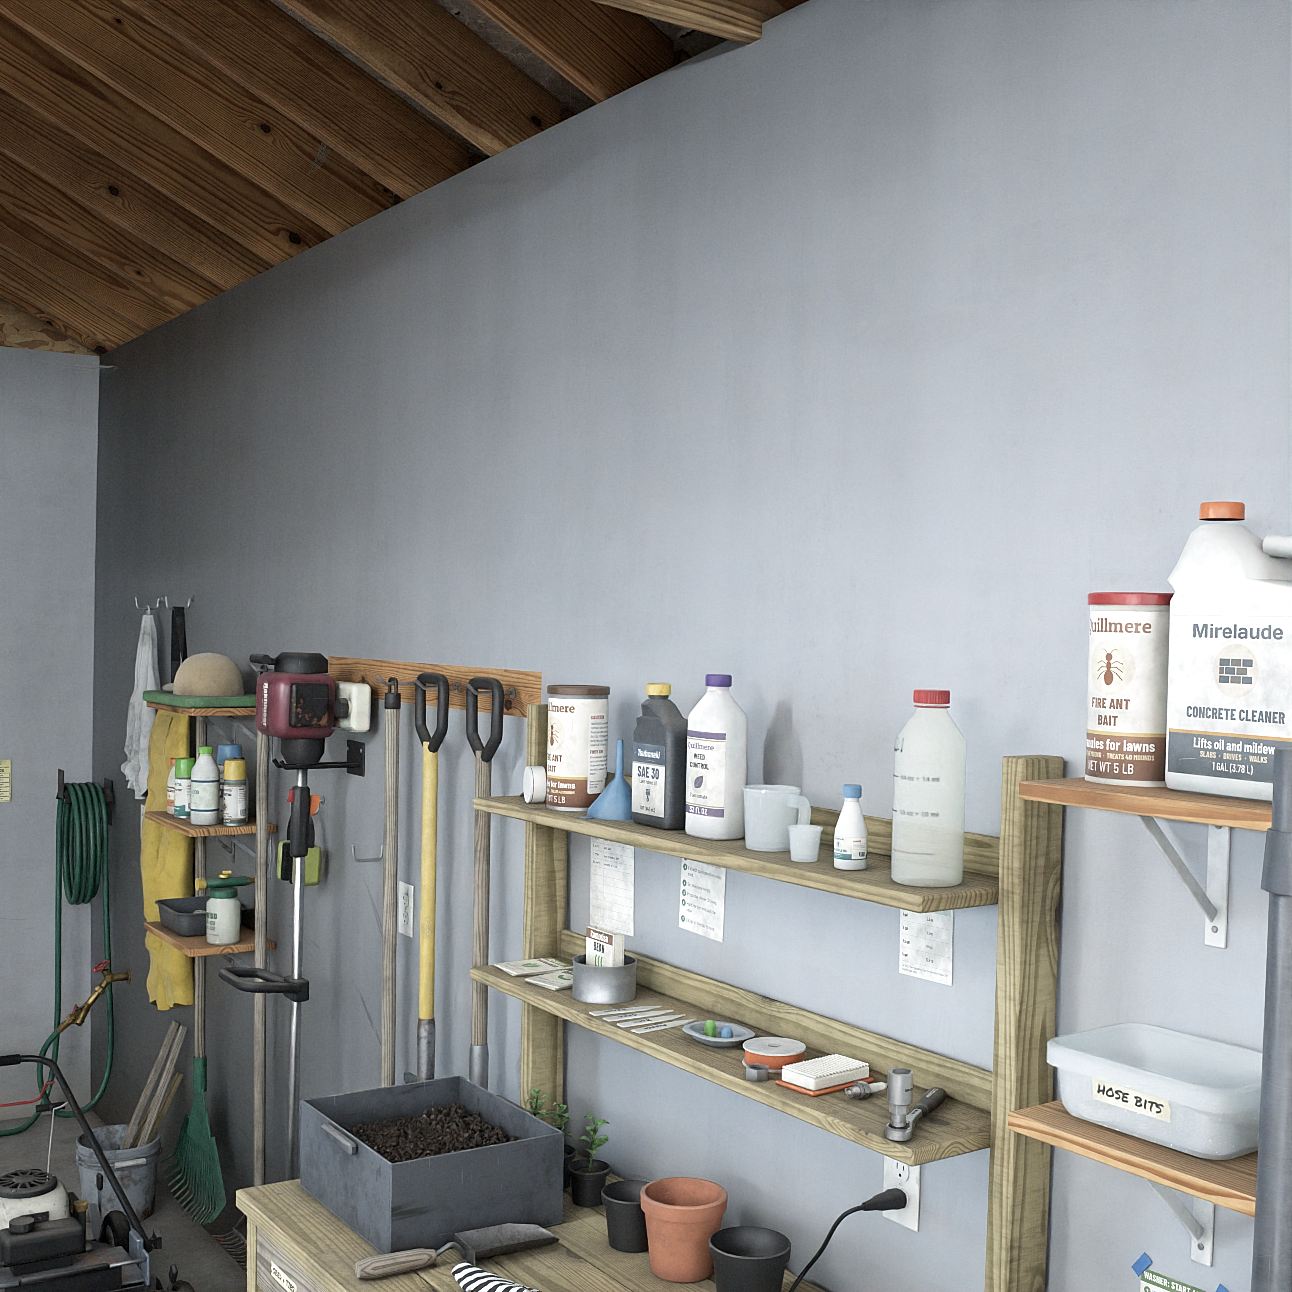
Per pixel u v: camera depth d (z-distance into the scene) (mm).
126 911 5279
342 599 3733
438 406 3313
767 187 2380
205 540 4596
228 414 4437
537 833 2796
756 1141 2384
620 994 2492
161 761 4621
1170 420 1761
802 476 2306
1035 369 1930
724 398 2468
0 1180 3849
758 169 2399
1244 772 1498
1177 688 1568
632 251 2692
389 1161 2465
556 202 2910
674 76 2590
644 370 2658
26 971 5544
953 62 2049
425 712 3228
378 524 3564
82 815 5305
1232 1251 1678
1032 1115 1655
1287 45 1632
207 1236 4532
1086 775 1683
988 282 1997
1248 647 1496
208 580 4569
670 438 2592
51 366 5539
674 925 2571
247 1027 4272
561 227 2894
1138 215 1798
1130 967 1801
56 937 5483
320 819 3839
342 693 3541
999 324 1981
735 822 2243
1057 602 1899
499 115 3096
